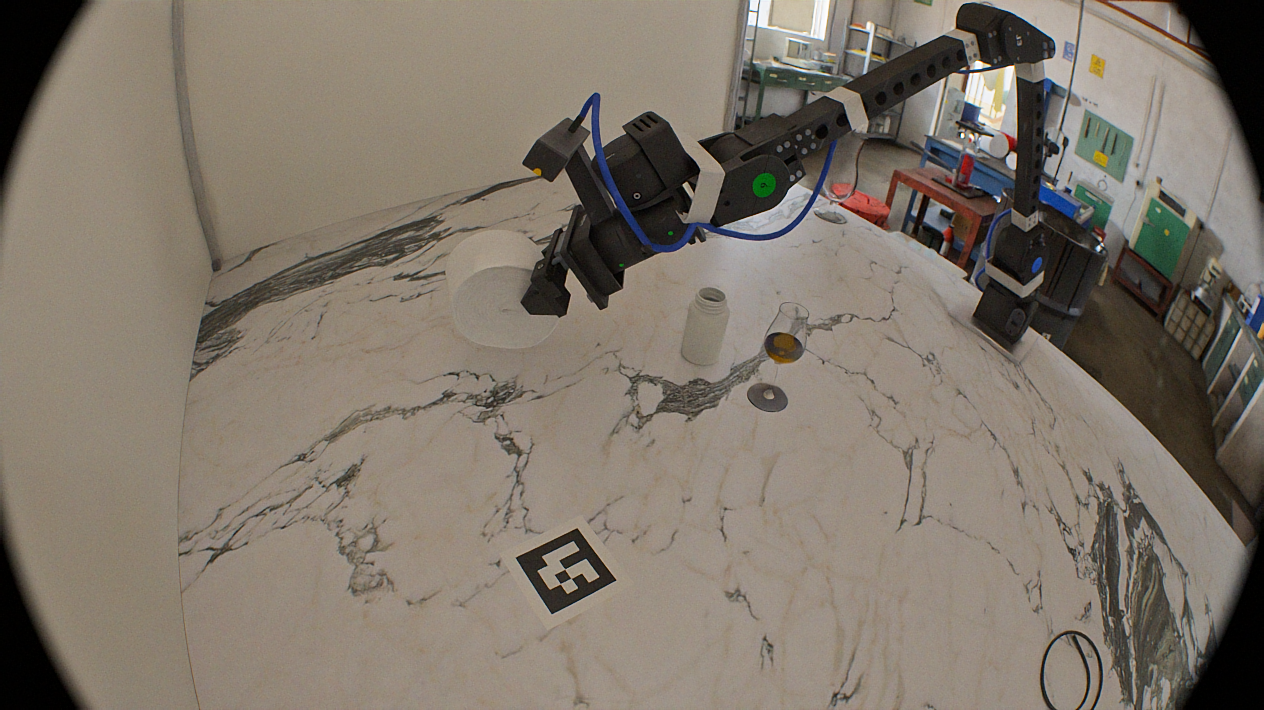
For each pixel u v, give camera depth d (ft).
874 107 1.382
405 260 2.520
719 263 2.686
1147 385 7.144
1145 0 5.516
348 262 2.489
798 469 1.630
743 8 3.471
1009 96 14.418
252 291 2.236
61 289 0.659
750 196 1.400
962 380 2.069
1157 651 0.826
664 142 1.281
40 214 0.523
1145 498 1.449
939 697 0.976
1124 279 11.364
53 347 0.601
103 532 0.664
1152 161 9.614
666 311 2.290
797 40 14.627
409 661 1.032
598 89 3.390
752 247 2.879
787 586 1.291
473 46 2.709
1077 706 0.809
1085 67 10.654
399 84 2.600
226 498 1.284
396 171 2.942
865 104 1.460
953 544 1.382
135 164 1.202
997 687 0.958
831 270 2.761
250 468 1.399
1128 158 10.593
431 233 2.774
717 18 3.476
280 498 1.336
